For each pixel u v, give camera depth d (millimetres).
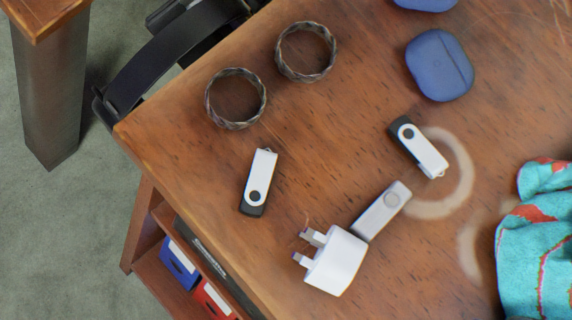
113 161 1862
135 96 1234
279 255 1066
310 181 1084
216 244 1069
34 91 1537
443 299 1057
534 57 1114
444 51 1091
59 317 1800
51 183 1853
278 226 1073
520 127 1097
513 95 1105
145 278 1727
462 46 1116
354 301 1056
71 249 1827
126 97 1243
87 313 1802
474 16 1124
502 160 1089
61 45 1371
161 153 1090
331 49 1106
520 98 1104
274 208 1077
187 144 1092
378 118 1099
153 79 1219
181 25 1216
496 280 1061
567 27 1121
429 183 1083
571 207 1042
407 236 1071
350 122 1098
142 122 1097
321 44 1117
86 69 1900
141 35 1914
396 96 1104
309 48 1116
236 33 1119
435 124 1097
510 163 1088
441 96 1086
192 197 1080
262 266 1064
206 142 1093
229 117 1099
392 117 1099
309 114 1099
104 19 1921
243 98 1103
